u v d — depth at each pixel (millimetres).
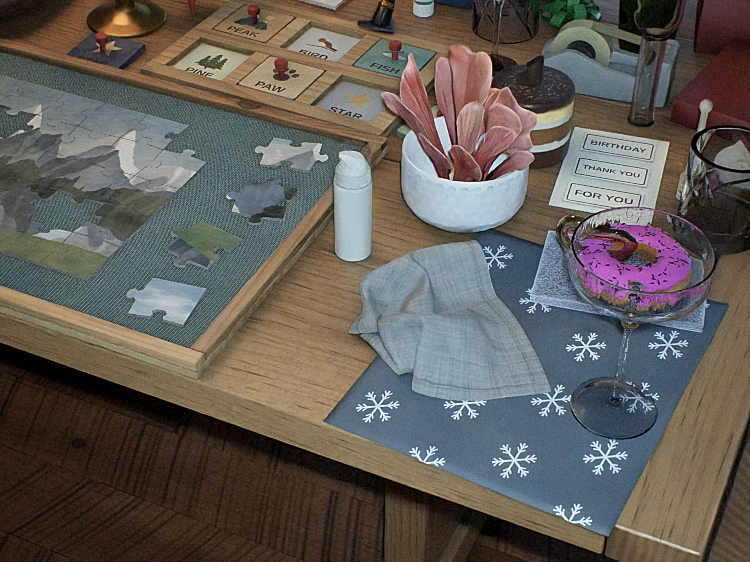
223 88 1385
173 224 1194
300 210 1214
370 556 1855
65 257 1149
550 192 1257
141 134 1311
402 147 1188
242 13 1522
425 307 1078
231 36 1478
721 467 971
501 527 1901
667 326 1098
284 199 1225
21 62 1432
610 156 1307
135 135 1309
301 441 1027
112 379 1090
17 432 2045
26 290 1116
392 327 1039
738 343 1083
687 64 1460
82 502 1931
